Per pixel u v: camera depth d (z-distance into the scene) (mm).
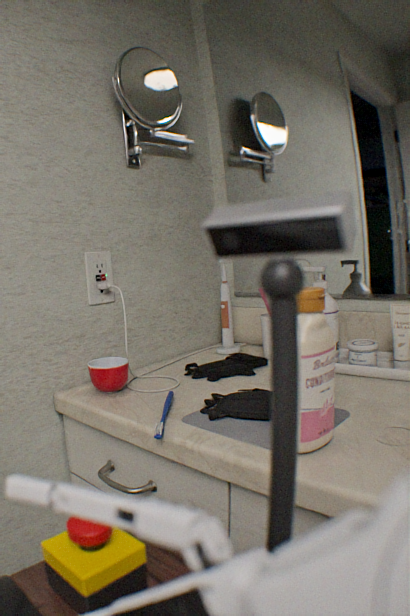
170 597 159
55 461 859
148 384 856
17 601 322
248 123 1054
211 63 1115
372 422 537
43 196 848
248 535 510
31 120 829
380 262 832
